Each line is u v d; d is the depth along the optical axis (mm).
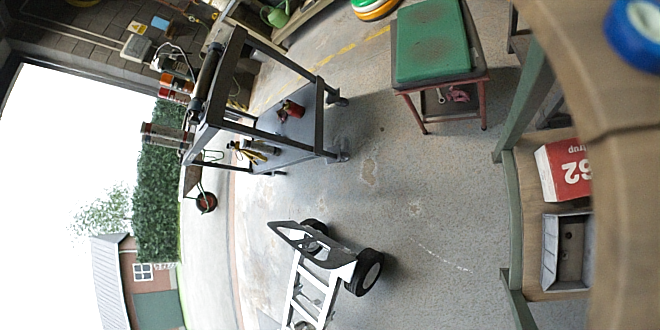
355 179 1124
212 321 2881
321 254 1212
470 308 671
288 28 1553
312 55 1574
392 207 969
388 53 1088
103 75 869
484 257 683
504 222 657
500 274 624
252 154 1130
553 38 76
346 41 1333
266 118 1278
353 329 998
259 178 1809
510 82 673
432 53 438
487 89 739
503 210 666
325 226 1142
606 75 51
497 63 708
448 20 413
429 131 898
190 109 501
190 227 4217
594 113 61
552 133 415
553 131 413
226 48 528
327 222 1211
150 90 1343
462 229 758
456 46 400
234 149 1062
